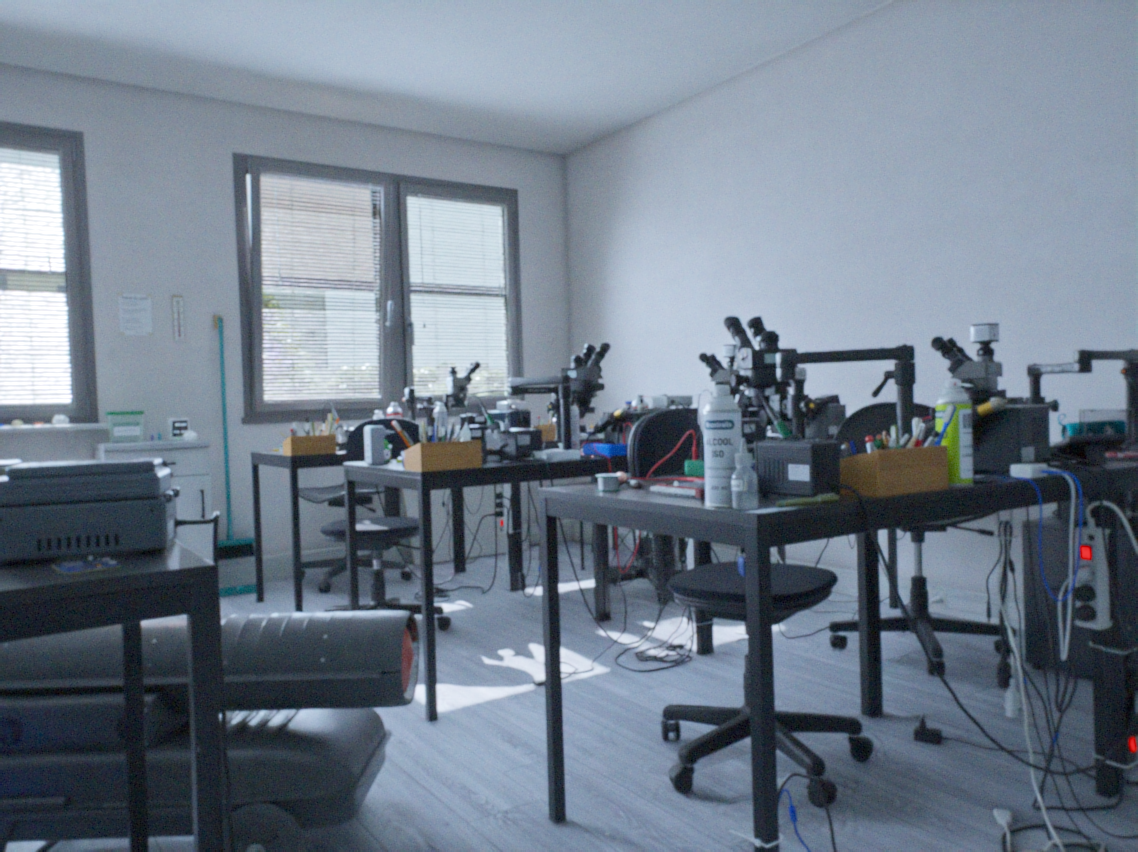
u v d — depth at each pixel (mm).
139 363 4581
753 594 1424
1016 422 1909
